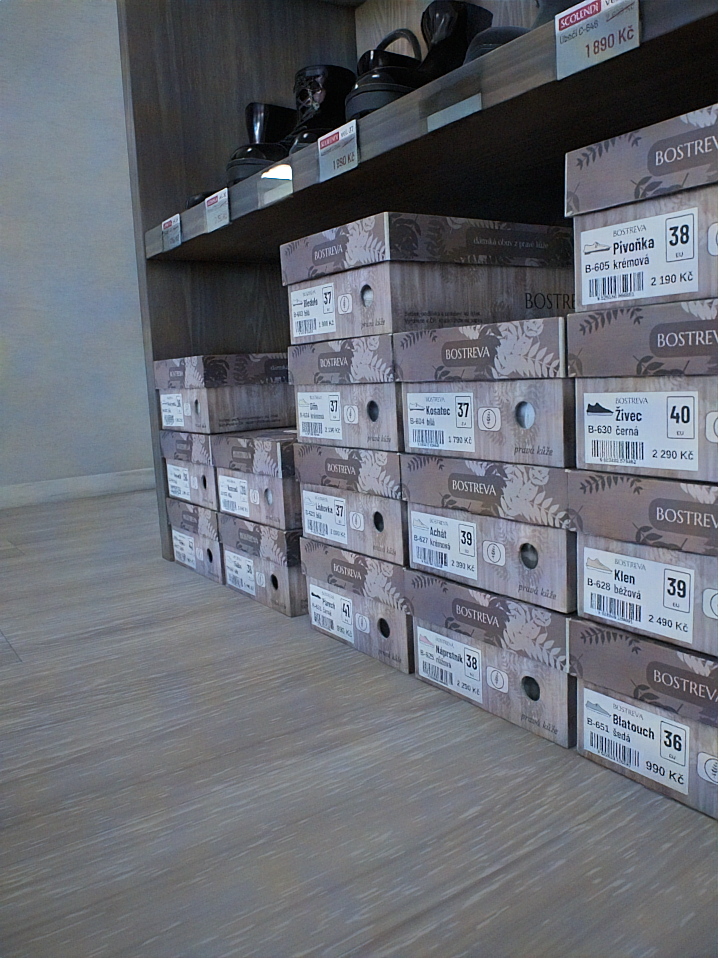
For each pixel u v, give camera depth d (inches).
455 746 23.86
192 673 30.94
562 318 21.20
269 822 20.27
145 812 21.00
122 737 25.58
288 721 26.22
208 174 49.05
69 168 76.87
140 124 46.31
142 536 58.90
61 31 75.07
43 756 24.47
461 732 24.76
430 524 27.32
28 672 31.84
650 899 16.47
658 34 17.75
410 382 27.28
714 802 19.14
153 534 59.45
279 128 47.13
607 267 19.90
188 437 44.80
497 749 23.52
